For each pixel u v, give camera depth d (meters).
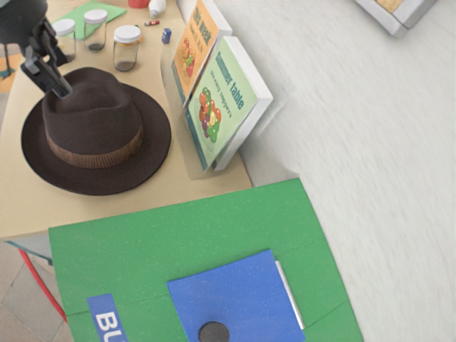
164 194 0.429
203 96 0.442
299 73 0.344
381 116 0.243
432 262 0.200
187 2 0.687
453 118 0.167
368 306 0.282
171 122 0.506
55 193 0.346
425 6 0.149
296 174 0.392
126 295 0.218
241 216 0.313
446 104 0.171
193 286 0.243
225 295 0.251
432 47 0.167
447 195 0.184
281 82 0.384
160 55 0.593
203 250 0.274
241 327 0.238
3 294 0.714
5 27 0.139
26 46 0.176
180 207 0.289
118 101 0.358
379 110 0.244
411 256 0.225
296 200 0.358
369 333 0.278
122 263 0.232
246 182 0.505
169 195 0.432
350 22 0.244
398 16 0.170
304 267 0.310
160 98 0.525
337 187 0.321
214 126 0.418
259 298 0.262
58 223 0.327
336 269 0.327
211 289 0.249
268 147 0.447
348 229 0.311
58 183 0.340
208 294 0.245
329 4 0.261
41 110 0.385
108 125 0.343
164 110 0.513
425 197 0.207
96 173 0.386
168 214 0.279
